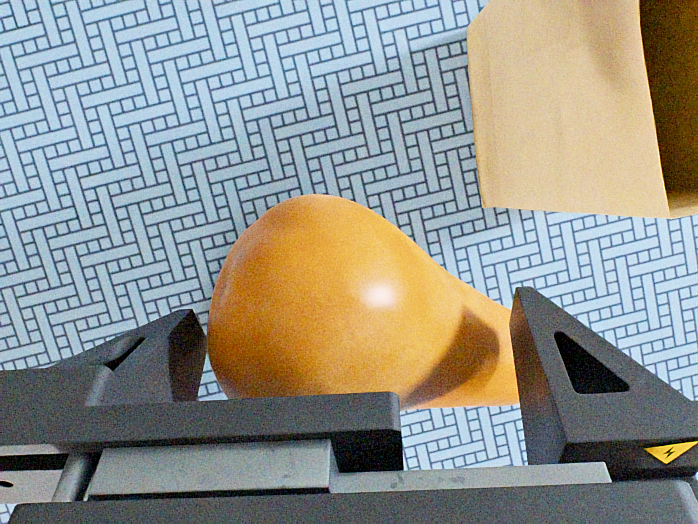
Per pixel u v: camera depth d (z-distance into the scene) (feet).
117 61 1.264
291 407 0.290
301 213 0.430
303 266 0.386
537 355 0.397
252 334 0.385
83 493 0.291
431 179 1.327
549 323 0.416
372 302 0.386
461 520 0.238
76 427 0.295
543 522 0.234
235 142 1.300
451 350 0.450
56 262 1.330
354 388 0.393
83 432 0.292
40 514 0.261
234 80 1.279
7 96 1.269
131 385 0.354
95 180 1.303
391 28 1.271
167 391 0.409
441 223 1.344
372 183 1.324
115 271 1.338
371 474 0.284
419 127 1.307
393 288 0.400
